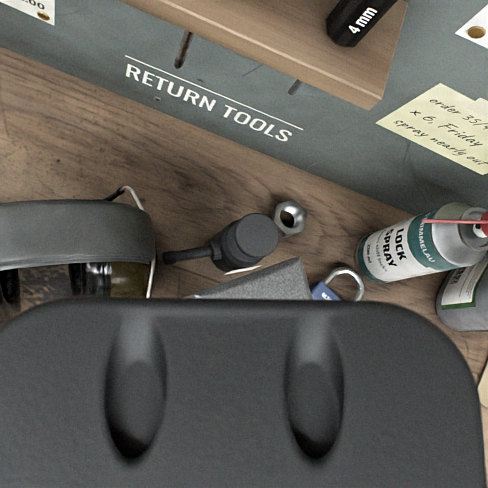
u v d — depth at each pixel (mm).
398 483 51
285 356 53
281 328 54
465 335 579
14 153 493
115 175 513
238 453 51
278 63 290
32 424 51
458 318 543
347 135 468
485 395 570
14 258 291
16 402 51
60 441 51
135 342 54
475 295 515
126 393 54
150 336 54
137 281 404
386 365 54
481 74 346
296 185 558
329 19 284
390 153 475
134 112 527
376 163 500
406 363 54
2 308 384
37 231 296
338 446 52
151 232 360
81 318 53
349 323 54
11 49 503
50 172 498
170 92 487
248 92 450
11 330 53
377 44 297
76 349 53
